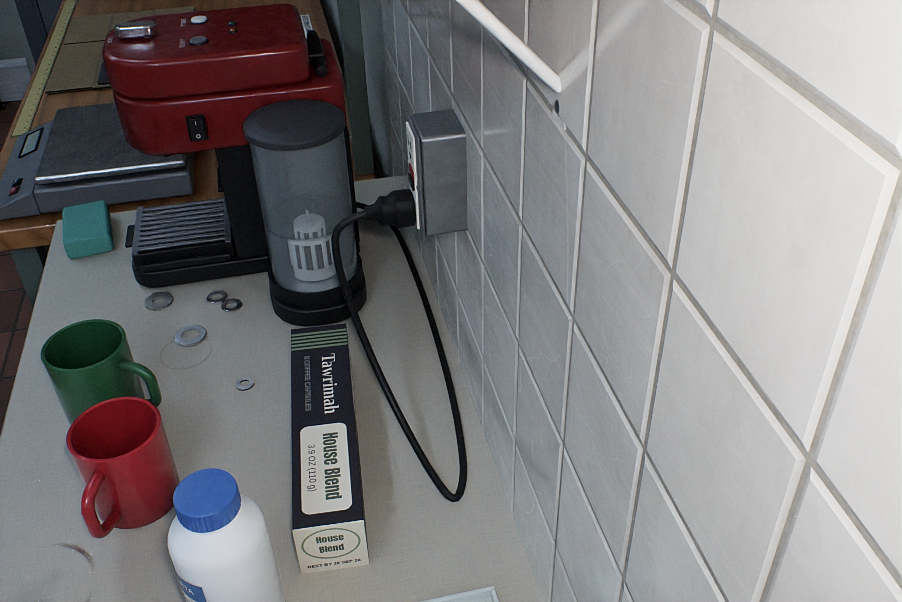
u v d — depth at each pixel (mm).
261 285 1111
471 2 446
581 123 462
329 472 780
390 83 1205
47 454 885
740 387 331
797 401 293
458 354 984
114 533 805
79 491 845
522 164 593
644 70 373
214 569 621
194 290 1105
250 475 858
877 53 228
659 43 355
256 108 982
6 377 2327
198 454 881
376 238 1193
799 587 310
